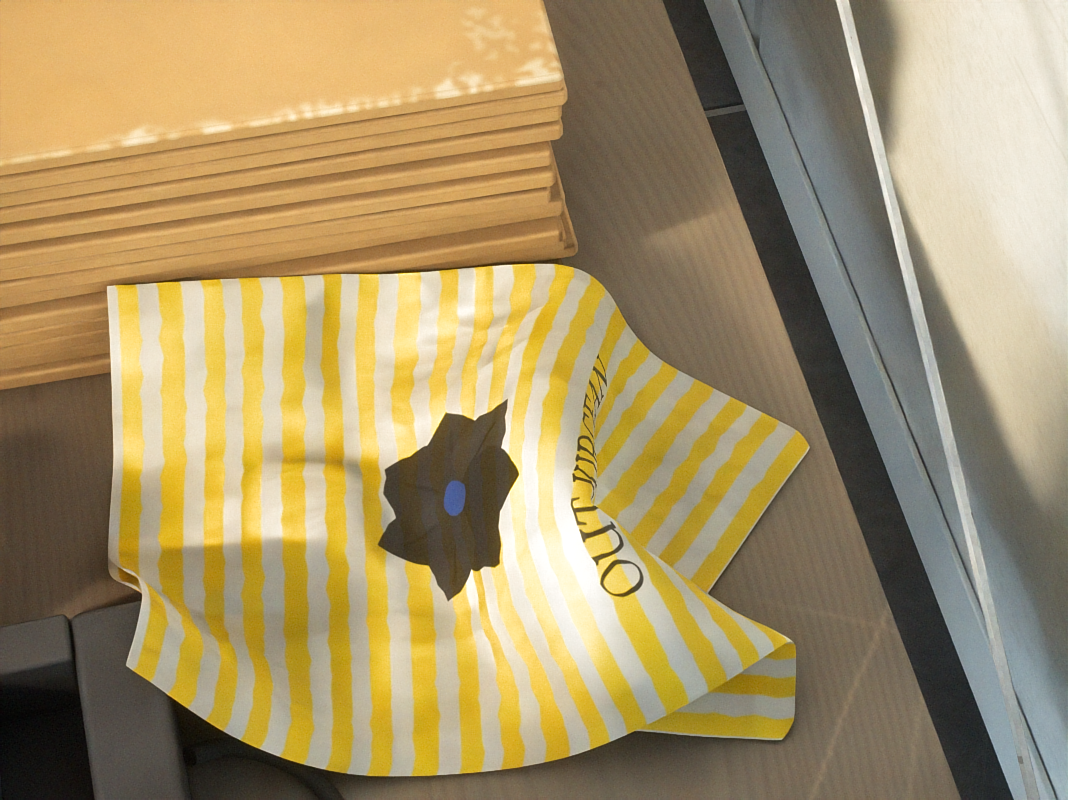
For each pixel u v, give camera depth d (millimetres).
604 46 1044
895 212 775
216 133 849
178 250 891
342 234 904
